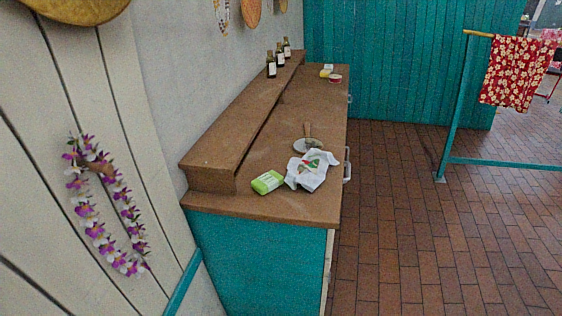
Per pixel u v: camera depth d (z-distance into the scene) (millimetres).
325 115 1241
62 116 381
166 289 711
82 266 427
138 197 600
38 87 333
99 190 477
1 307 307
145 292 616
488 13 2198
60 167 384
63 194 391
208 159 798
